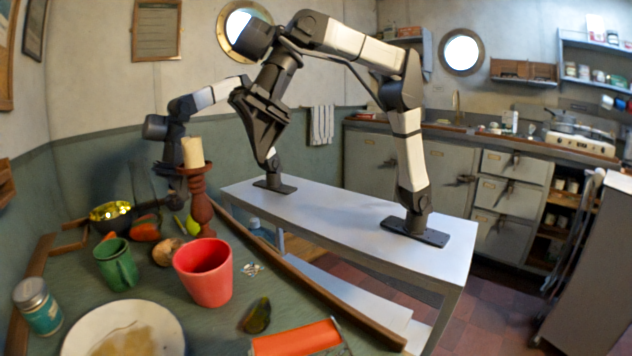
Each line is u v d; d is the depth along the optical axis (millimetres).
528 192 1052
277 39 388
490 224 1259
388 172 1801
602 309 359
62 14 598
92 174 890
